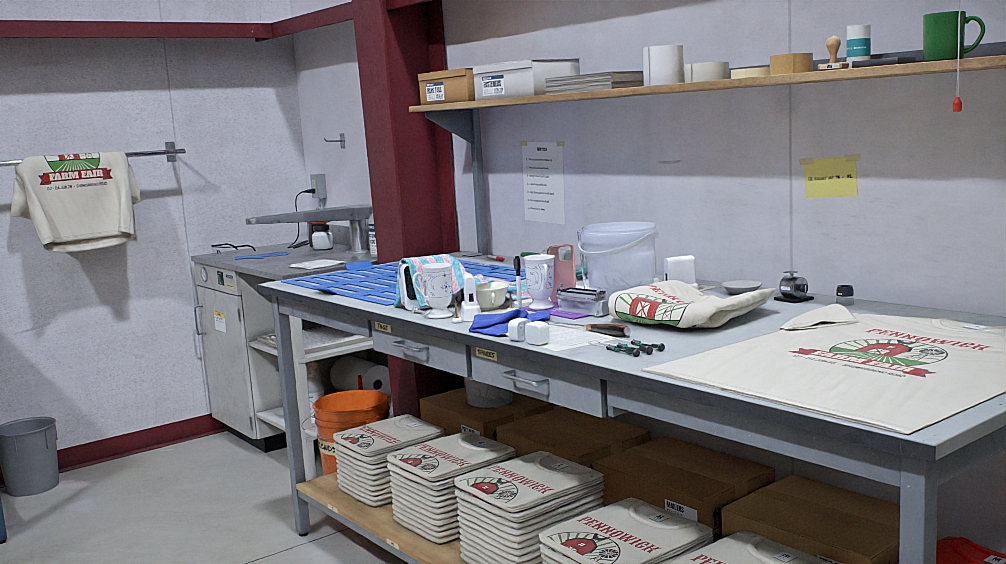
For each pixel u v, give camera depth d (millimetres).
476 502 2542
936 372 1722
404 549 2763
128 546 3366
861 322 2137
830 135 2437
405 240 3765
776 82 2200
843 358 1851
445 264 2515
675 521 2377
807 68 2254
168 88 4326
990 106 2114
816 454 1589
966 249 2206
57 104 4050
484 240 3602
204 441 4472
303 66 4626
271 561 3181
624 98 2983
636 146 2975
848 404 1573
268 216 3937
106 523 3581
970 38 2125
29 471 3893
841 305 2204
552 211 3337
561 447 2871
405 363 3784
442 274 2453
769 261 2646
